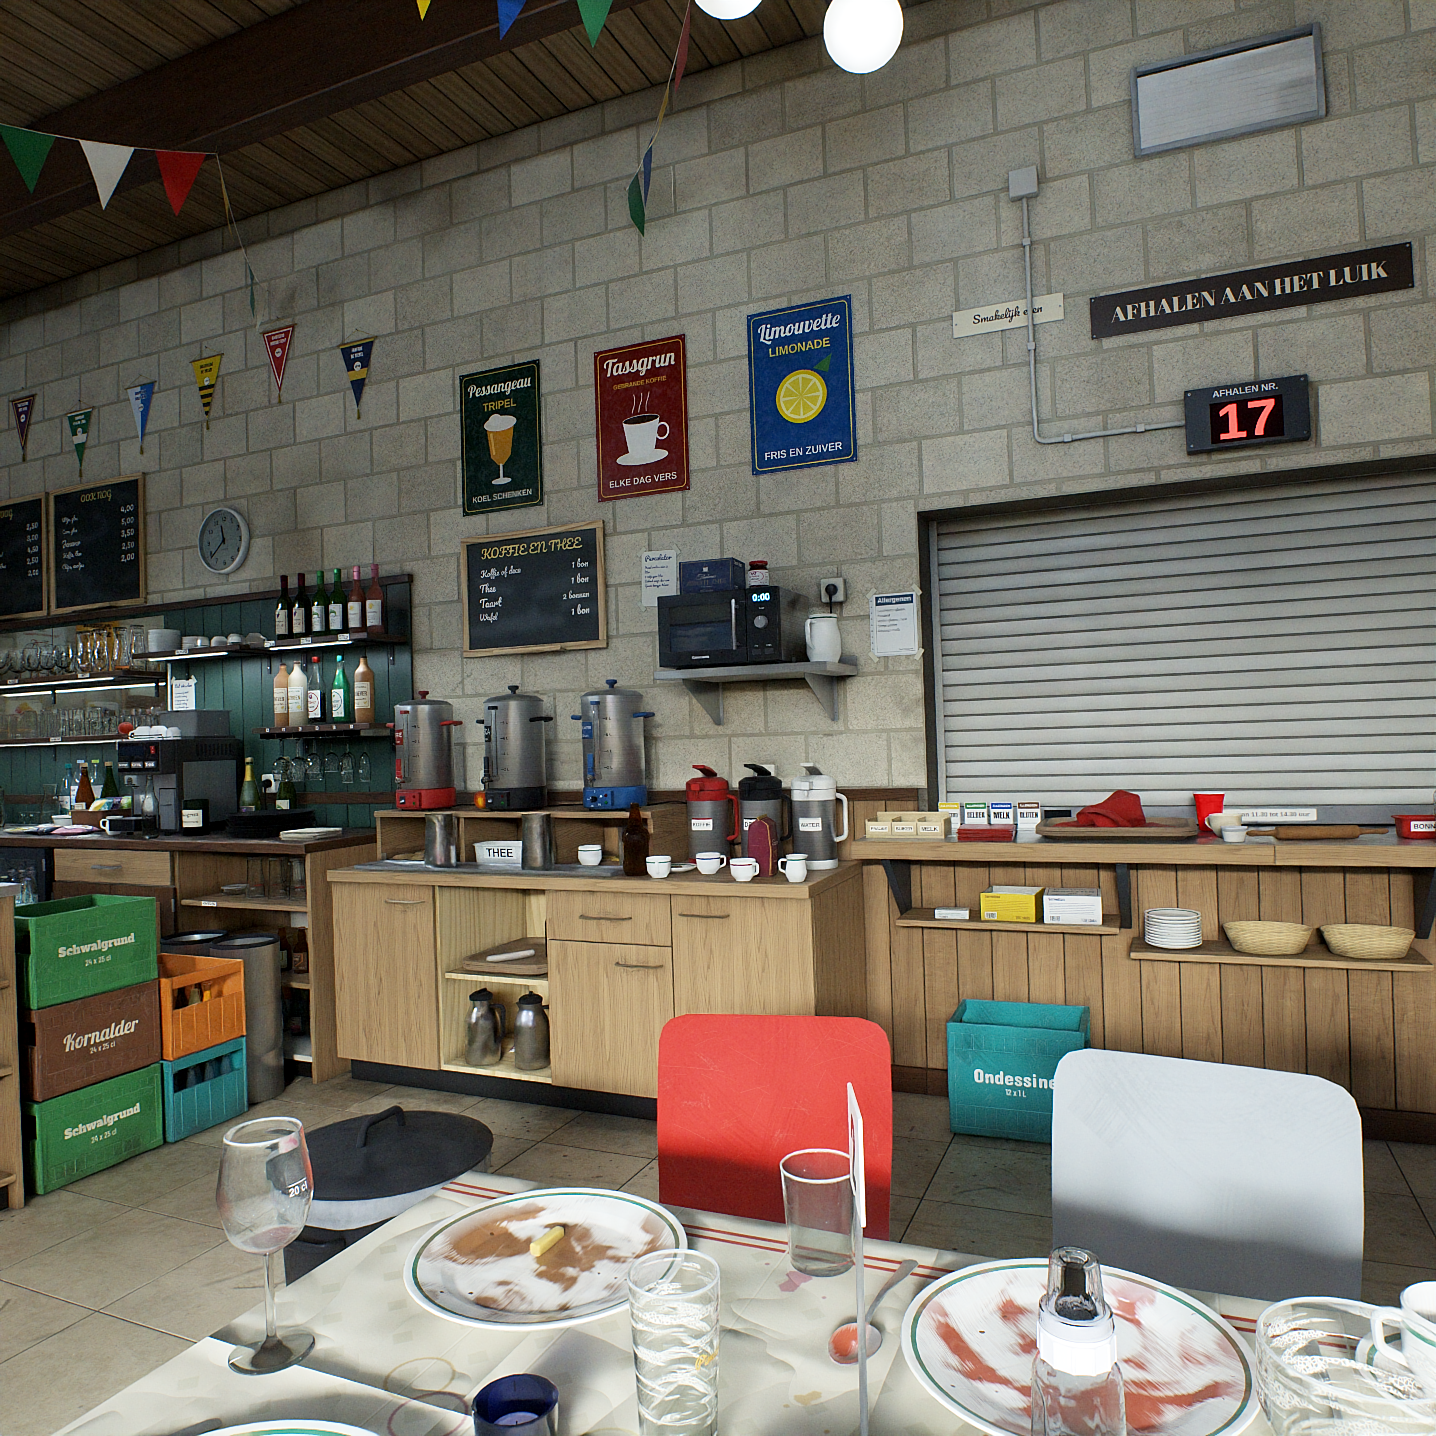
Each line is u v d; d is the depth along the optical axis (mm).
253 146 4258
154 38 3570
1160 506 3442
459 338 4331
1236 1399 730
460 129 4204
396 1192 1664
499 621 4229
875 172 3608
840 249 3661
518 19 3082
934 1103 3430
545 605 4140
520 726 3762
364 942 3762
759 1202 1595
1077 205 3336
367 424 4529
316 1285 972
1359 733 3208
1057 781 3573
